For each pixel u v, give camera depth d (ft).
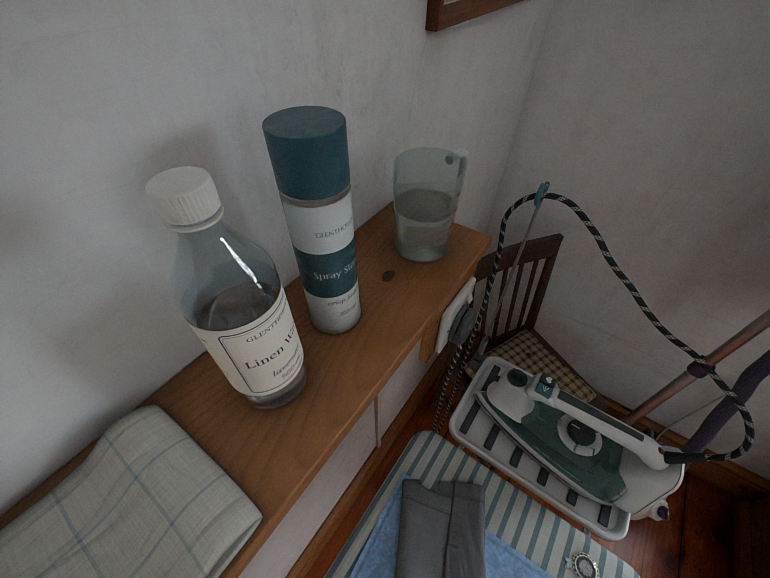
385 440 4.179
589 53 2.539
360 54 1.149
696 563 3.752
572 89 2.732
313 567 3.732
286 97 0.984
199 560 0.716
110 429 0.869
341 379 1.070
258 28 0.835
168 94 0.738
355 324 1.208
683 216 2.807
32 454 0.830
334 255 0.927
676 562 3.759
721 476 4.098
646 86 2.465
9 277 0.652
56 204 0.663
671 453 1.494
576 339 4.230
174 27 0.696
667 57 2.316
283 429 0.964
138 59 0.670
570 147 2.990
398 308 1.267
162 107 0.739
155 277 0.893
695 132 2.459
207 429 0.964
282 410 1.001
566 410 1.659
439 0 1.291
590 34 2.473
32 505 0.838
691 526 3.983
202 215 0.575
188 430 0.962
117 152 0.708
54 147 0.625
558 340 4.413
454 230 1.590
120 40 0.636
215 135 0.861
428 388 5.064
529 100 2.957
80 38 0.592
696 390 3.686
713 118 2.362
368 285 1.348
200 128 0.824
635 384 4.115
